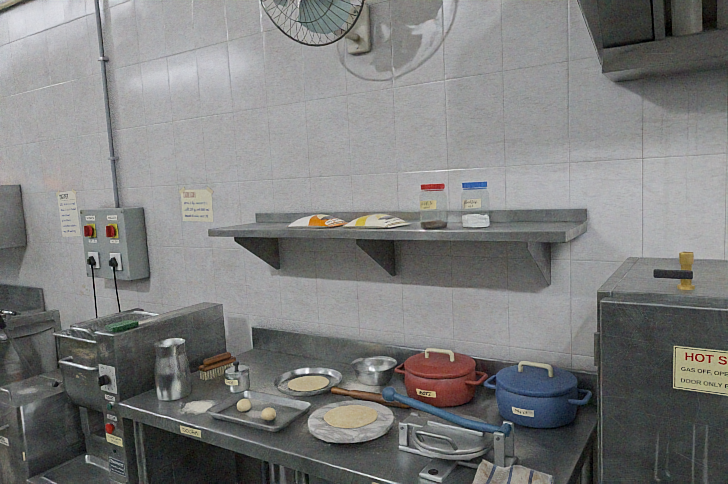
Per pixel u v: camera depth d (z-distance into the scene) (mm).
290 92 2219
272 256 2318
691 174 1514
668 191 1548
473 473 1340
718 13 1258
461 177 1873
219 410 1781
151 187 2758
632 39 1375
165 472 2172
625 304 1104
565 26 1640
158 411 1813
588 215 1670
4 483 2484
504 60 1748
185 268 2693
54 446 2466
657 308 1073
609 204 1634
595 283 1682
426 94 1905
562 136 1682
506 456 1388
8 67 3345
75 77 2989
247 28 2299
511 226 1641
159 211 2747
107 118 2830
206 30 2426
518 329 1830
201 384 2043
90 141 2987
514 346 1844
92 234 2855
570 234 1485
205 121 2497
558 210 1701
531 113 1723
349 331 2205
